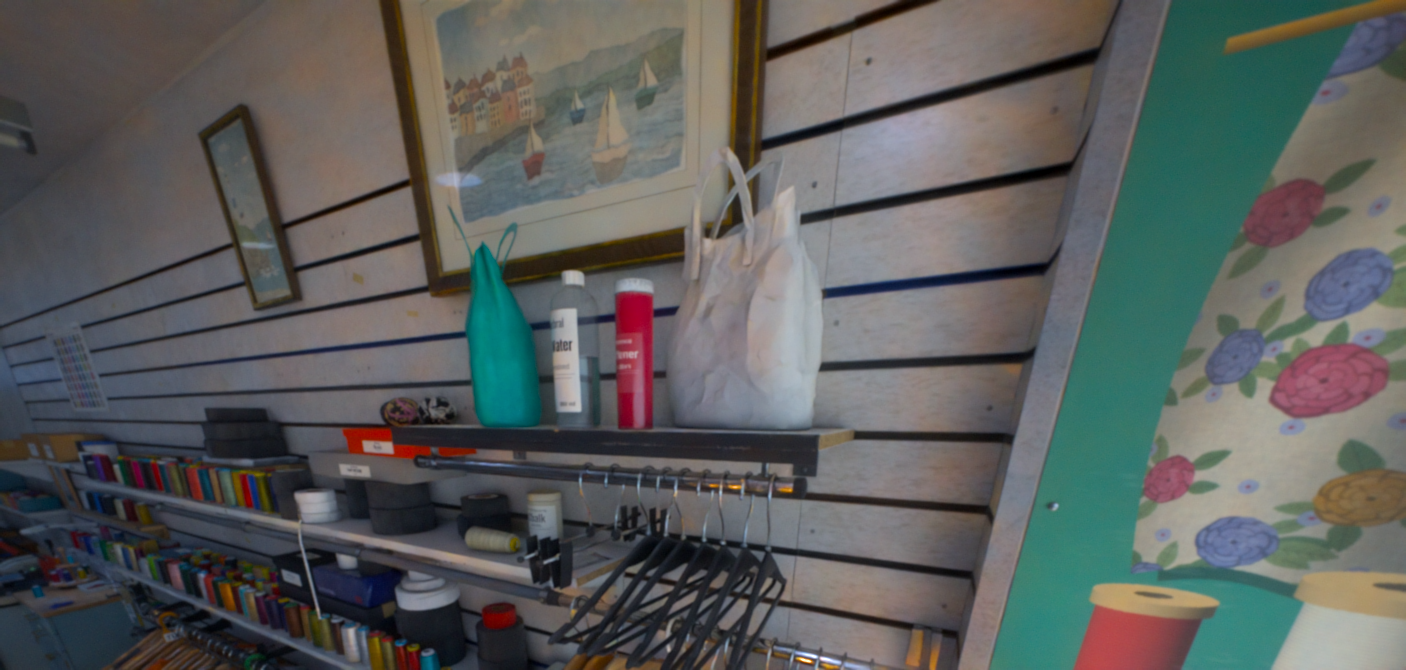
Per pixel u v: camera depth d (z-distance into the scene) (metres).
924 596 0.782
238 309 1.519
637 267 0.844
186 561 1.991
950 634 0.793
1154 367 0.496
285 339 1.442
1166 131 0.447
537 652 1.296
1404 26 0.376
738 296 0.635
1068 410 0.538
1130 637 0.570
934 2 0.581
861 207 0.685
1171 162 0.451
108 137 1.598
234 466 1.517
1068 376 0.532
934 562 0.760
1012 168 0.590
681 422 0.766
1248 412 0.473
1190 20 0.423
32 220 2.110
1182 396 0.492
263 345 1.510
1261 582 0.503
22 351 2.724
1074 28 0.534
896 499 0.760
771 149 0.706
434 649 1.304
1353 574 0.471
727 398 0.682
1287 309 0.443
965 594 0.752
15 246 2.301
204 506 1.535
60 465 2.328
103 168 1.675
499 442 0.791
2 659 3.160
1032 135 0.574
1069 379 0.530
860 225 0.680
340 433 1.446
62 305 2.267
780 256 0.587
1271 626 0.509
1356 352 0.432
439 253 1.030
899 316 0.689
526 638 1.302
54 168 1.820
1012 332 0.634
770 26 0.664
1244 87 0.420
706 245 0.669
